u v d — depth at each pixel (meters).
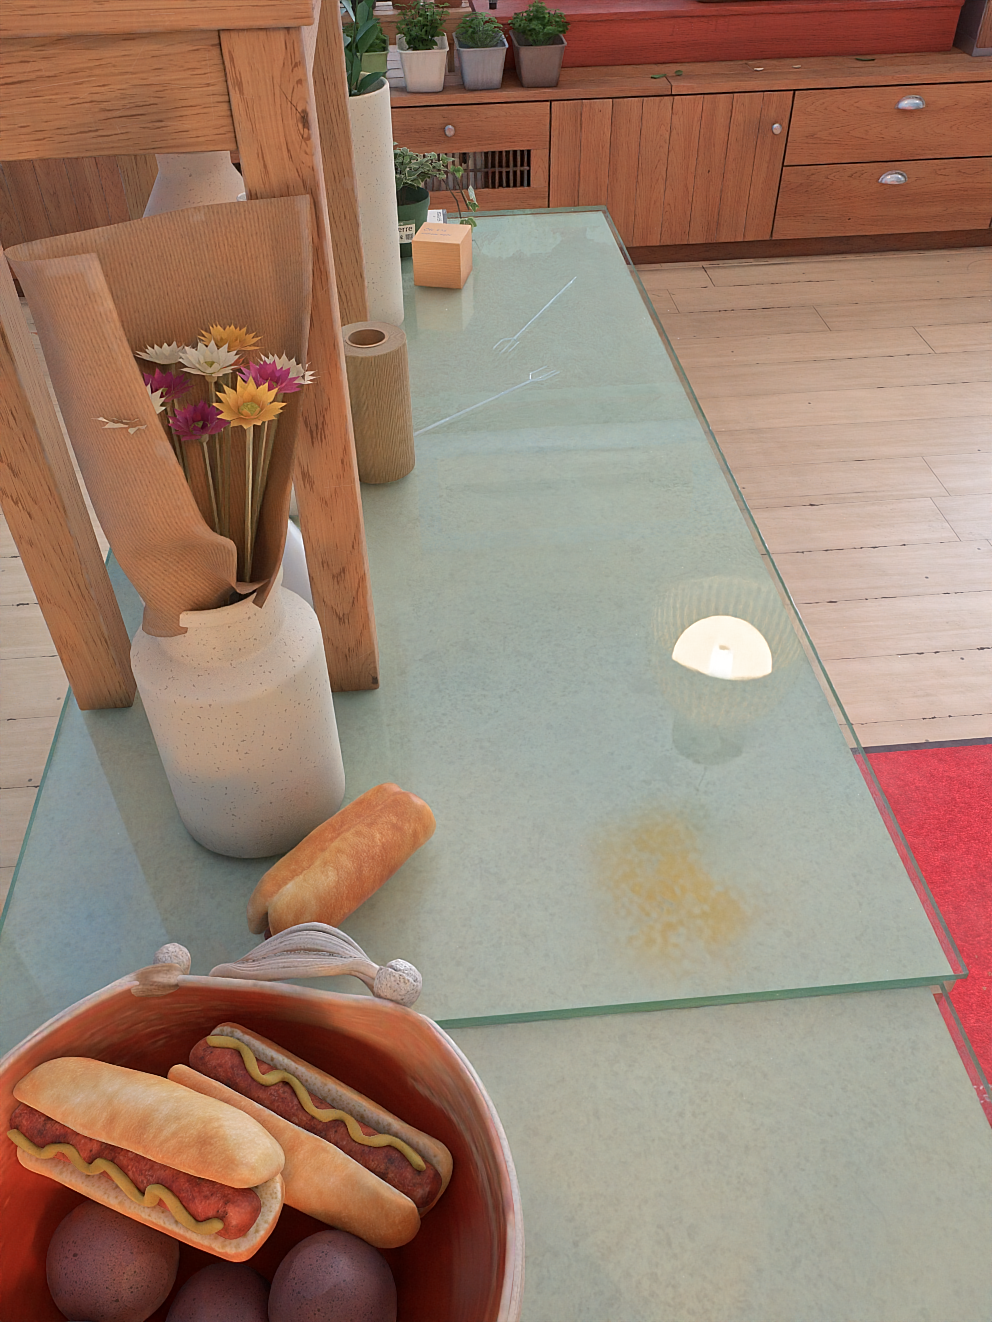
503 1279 0.463
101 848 0.805
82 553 0.799
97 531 2.692
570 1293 0.577
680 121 3.504
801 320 3.508
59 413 3.138
